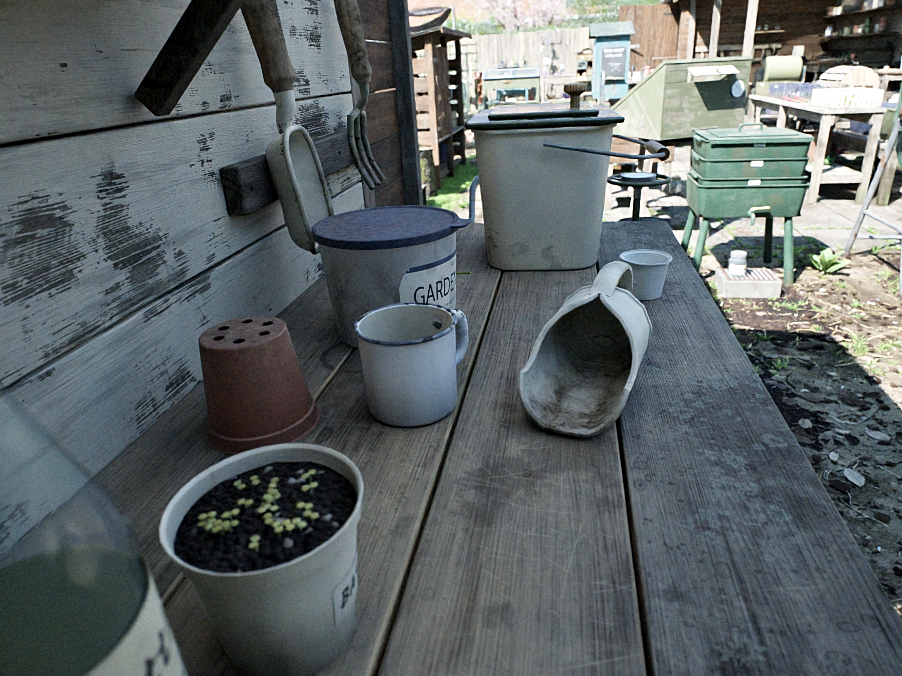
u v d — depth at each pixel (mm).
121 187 475
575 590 329
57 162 414
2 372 376
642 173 1079
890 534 1449
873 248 3425
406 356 456
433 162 5363
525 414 497
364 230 607
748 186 2850
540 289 767
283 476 308
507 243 818
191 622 322
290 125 656
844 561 336
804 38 10257
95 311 452
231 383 448
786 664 281
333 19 894
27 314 393
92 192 446
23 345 391
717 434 456
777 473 410
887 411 1934
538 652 295
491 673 286
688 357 574
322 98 864
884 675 273
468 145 8977
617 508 387
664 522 373
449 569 348
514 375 560
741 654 287
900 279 2783
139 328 500
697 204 2978
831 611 306
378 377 471
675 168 6267
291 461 324
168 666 180
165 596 341
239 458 315
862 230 3837
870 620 300
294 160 701
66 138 423
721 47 10506
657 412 489
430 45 5221
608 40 6424
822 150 4394
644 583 331
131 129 485
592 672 284
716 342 600
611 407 479
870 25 8615
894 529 1464
